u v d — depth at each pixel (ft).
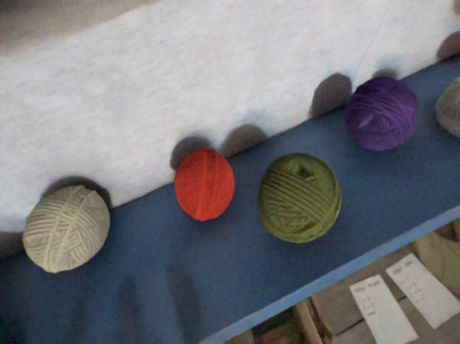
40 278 1.037
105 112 0.983
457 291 2.072
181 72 0.997
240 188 1.111
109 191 1.180
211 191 0.899
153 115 1.054
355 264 0.782
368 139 0.977
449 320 1.963
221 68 1.042
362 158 1.054
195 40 0.950
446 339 1.892
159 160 1.180
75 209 0.920
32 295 0.987
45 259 0.868
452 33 1.356
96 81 0.914
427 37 1.314
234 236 0.944
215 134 1.206
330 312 2.187
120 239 1.076
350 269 0.790
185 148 1.192
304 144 1.209
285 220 0.744
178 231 1.028
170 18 0.884
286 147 1.227
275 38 1.049
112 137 1.046
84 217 0.934
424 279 2.185
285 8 0.996
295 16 1.026
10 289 1.037
